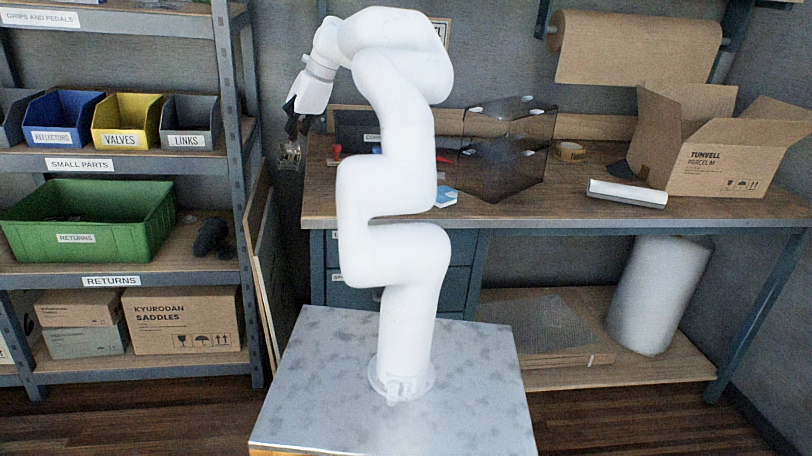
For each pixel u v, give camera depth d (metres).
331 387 0.834
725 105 1.687
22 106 1.352
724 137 1.418
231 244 1.700
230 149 1.361
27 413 1.665
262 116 1.780
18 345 1.582
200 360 1.758
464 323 1.014
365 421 0.777
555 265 2.343
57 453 1.544
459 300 1.459
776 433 1.754
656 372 1.872
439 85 0.777
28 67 1.588
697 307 2.133
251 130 1.633
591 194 1.449
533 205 1.382
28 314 1.729
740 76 1.909
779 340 1.749
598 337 1.913
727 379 1.865
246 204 1.461
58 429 1.620
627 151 1.909
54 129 1.309
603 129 1.991
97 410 1.698
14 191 1.783
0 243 1.595
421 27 0.825
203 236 1.631
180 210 1.892
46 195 1.656
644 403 1.922
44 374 1.655
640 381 1.824
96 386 1.789
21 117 1.349
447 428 0.777
